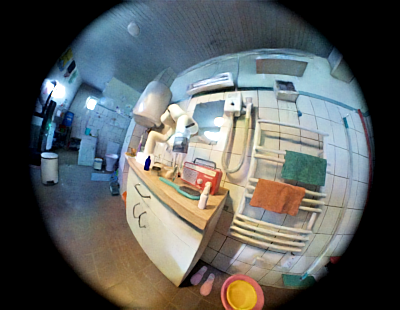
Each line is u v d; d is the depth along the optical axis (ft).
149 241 1.025
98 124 4.125
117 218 1.794
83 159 3.003
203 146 2.152
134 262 0.766
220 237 1.433
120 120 5.864
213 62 2.819
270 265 0.621
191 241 0.656
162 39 1.762
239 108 1.566
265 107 1.498
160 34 1.461
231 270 0.972
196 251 0.614
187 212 0.650
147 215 1.125
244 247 1.109
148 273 0.652
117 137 5.999
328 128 0.604
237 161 1.661
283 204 0.805
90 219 0.993
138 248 1.210
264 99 1.518
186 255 0.632
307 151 0.919
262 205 1.007
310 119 0.887
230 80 1.751
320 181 0.542
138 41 1.532
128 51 1.942
